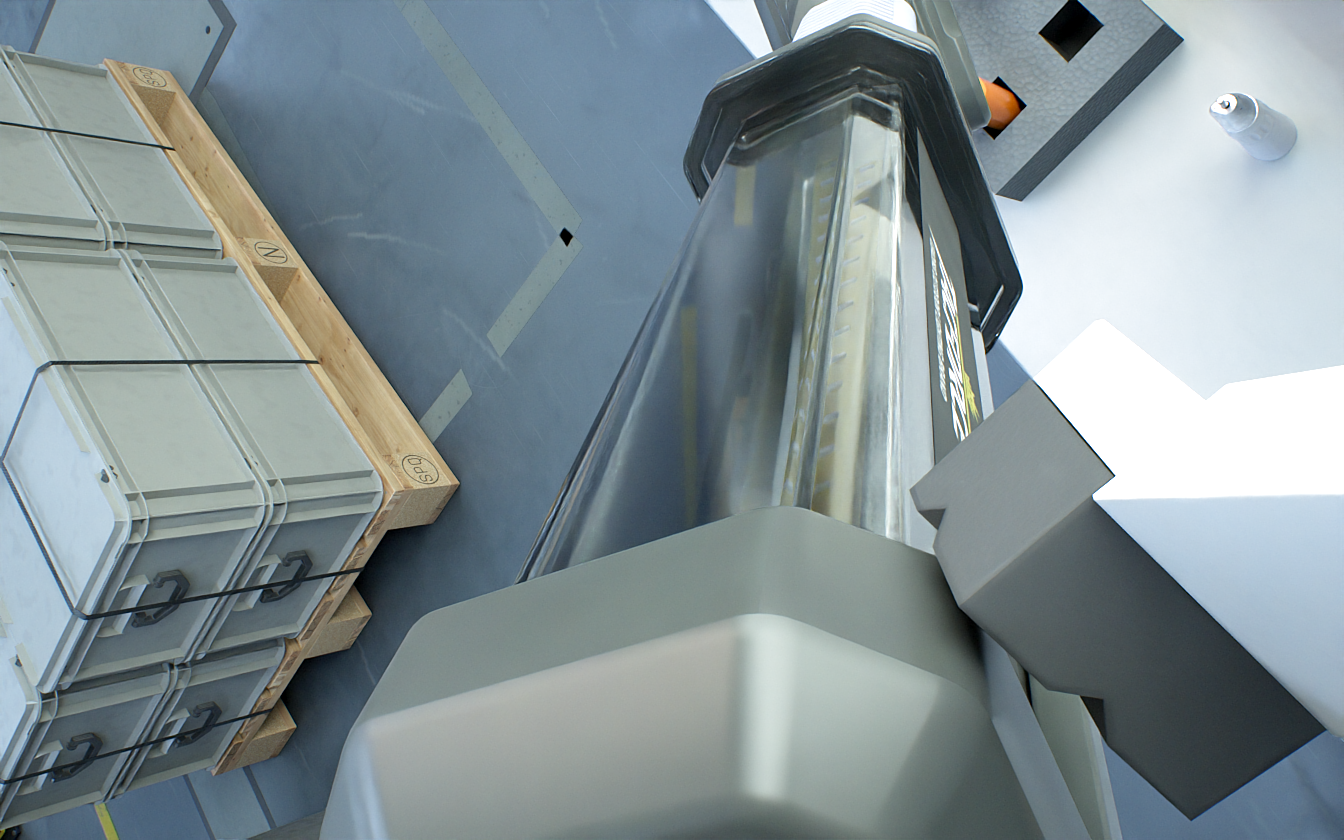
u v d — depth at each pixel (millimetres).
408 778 61
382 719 63
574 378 1813
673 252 1685
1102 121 557
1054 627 56
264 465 1759
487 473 1942
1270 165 514
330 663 2228
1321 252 503
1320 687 53
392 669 68
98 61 2660
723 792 53
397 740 62
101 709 1851
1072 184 567
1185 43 533
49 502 1674
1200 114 530
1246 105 448
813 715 54
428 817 59
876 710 54
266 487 1713
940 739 54
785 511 64
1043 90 539
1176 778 59
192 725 2071
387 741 62
